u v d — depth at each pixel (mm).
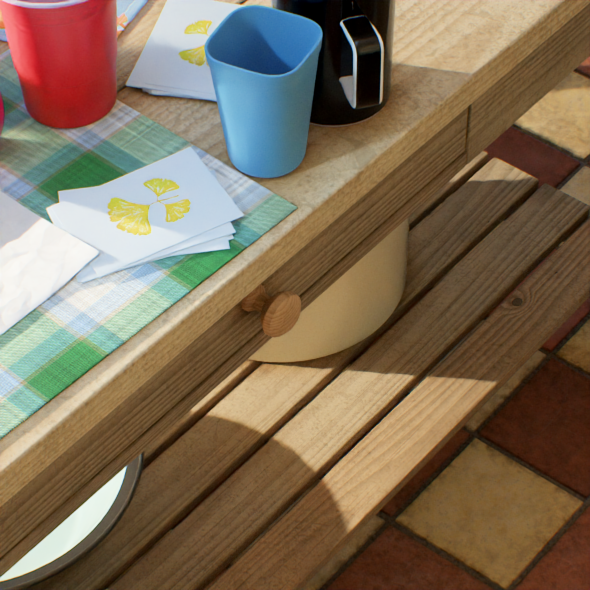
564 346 2066
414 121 1171
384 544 1873
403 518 1897
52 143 1158
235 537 1675
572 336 2077
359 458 1740
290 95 1070
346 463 1736
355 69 1092
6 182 1132
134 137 1161
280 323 1152
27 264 1078
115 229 1094
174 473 1729
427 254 1935
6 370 1021
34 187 1128
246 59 1122
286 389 1803
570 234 1997
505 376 1814
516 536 1878
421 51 1223
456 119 1294
